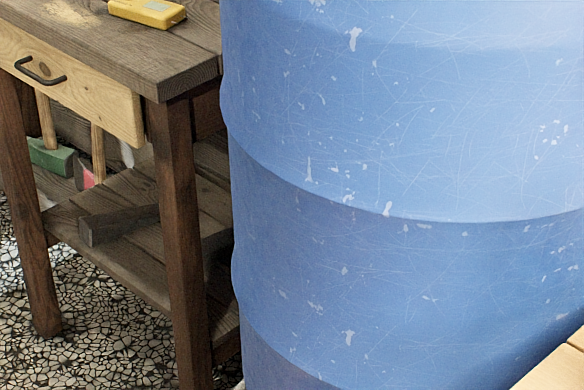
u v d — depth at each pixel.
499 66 1.052
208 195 2.338
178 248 1.784
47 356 2.369
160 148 1.687
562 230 1.192
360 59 1.081
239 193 1.367
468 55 1.046
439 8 1.031
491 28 1.033
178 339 1.929
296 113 1.169
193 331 1.899
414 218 1.159
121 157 2.788
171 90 1.589
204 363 1.961
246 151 1.271
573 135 1.118
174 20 1.701
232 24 1.217
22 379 2.312
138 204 2.315
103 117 1.737
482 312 1.238
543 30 1.038
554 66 1.060
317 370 1.362
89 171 2.726
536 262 1.207
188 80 1.606
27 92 2.959
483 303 1.231
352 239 1.216
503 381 1.309
